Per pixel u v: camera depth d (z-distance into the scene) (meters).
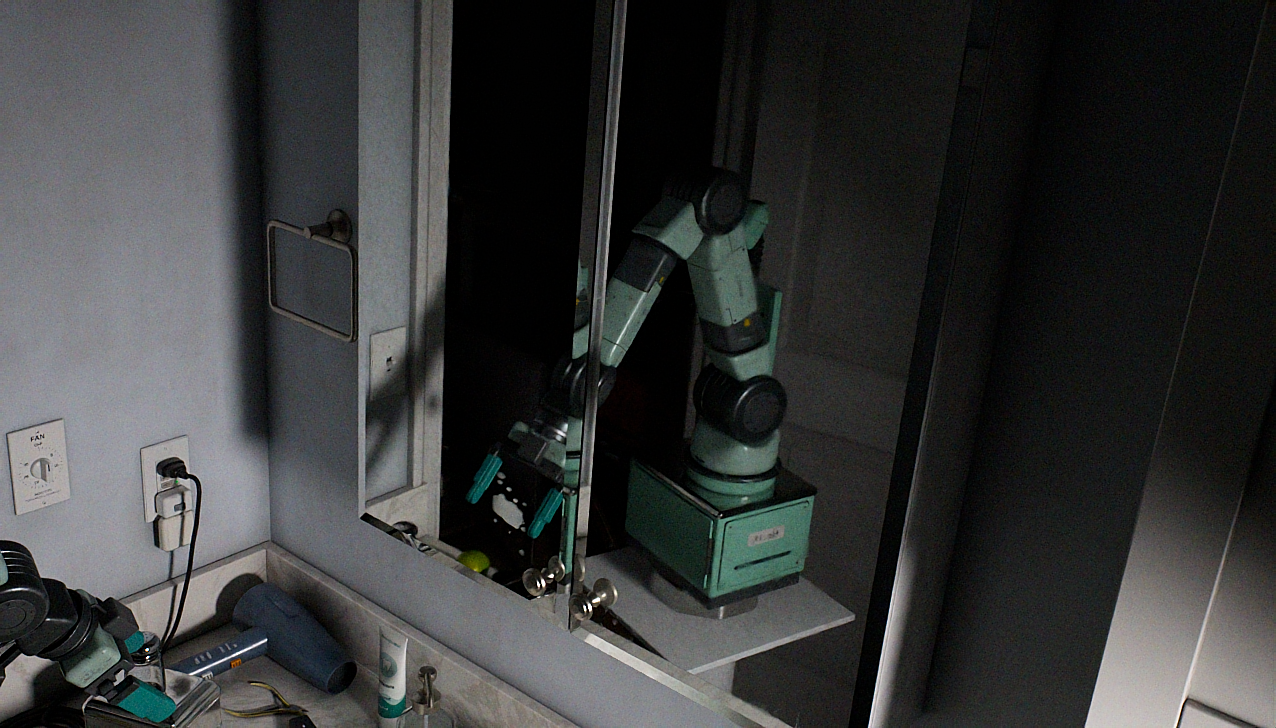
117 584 1.657
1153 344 0.942
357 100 1.484
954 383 0.977
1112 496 0.990
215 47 1.544
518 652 1.526
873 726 1.058
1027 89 0.922
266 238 1.674
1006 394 1.029
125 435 1.602
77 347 1.514
